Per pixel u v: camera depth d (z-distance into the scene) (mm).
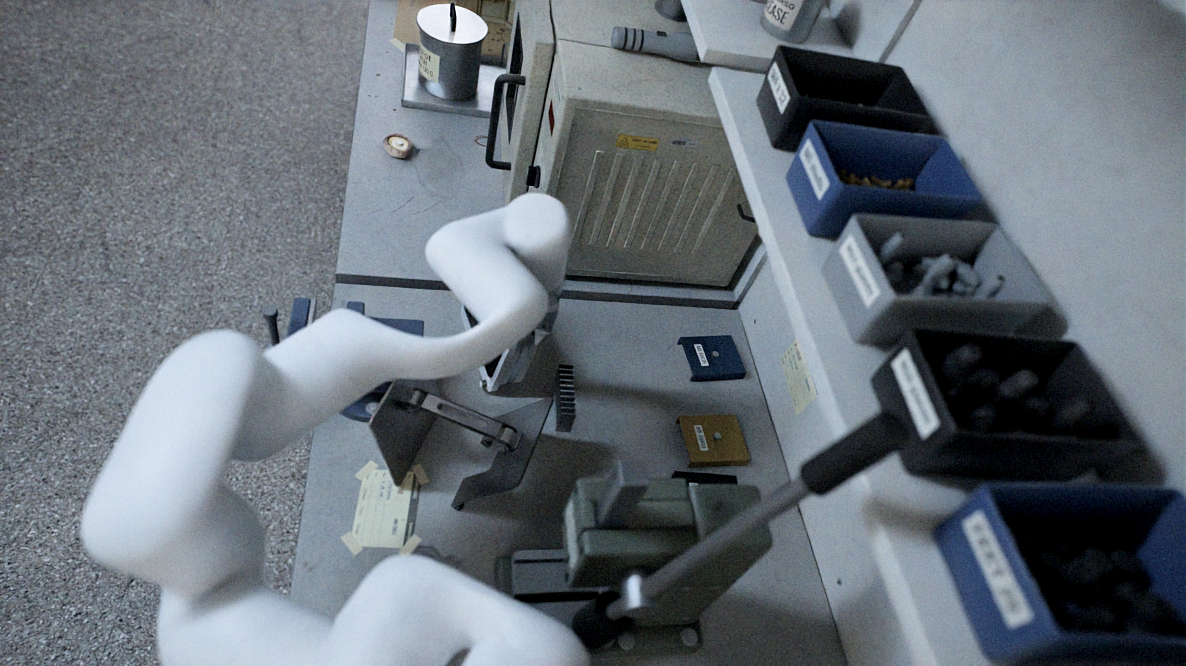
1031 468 582
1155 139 606
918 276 690
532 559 882
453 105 1476
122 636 1576
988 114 770
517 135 1178
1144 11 628
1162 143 601
